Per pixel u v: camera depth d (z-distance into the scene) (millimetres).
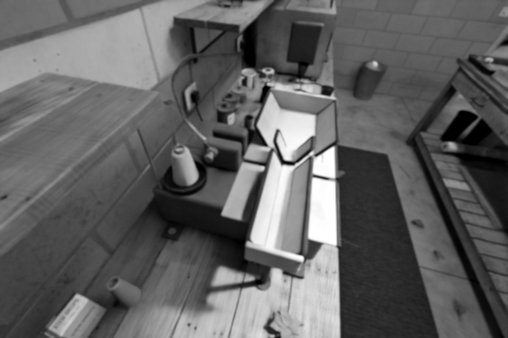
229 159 577
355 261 1490
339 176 2029
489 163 1930
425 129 2241
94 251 556
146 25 564
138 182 670
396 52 2865
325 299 538
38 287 433
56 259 458
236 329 489
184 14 643
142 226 655
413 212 1795
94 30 431
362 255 1520
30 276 413
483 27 2490
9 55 315
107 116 264
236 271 576
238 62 1423
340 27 2844
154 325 489
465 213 1545
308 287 555
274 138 581
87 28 417
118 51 496
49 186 189
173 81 515
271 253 367
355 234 1630
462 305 1318
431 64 2854
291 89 1320
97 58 450
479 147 1942
